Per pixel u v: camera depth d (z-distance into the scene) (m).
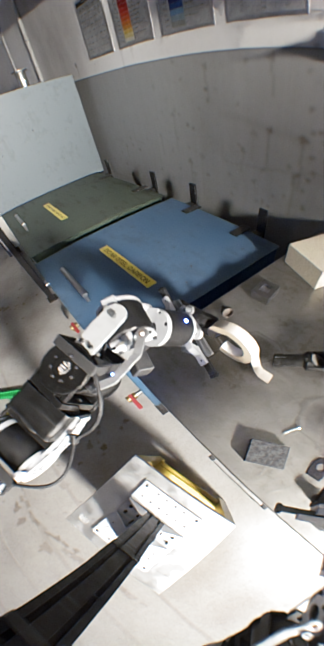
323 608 0.100
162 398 0.432
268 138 0.571
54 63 0.892
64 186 1.197
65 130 1.027
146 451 1.113
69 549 0.836
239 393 0.419
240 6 0.284
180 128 0.769
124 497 0.625
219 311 0.527
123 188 1.054
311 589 0.598
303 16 0.240
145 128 0.894
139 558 0.317
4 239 1.271
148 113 0.810
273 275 0.568
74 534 0.884
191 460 1.063
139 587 0.708
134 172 1.218
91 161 1.238
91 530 0.567
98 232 0.847
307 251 0.516
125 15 0.450
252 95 0.492
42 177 1.149
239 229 0.751
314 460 0.331
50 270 0.757
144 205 0.954
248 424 0.385
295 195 0.651
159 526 0.522
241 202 0.840
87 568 0.225
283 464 0.322
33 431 0.248
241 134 0.622
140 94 0.750
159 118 0.795
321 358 0.409
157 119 0.807
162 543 0.520
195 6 0.332
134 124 0.920
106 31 0.548
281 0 0.229
